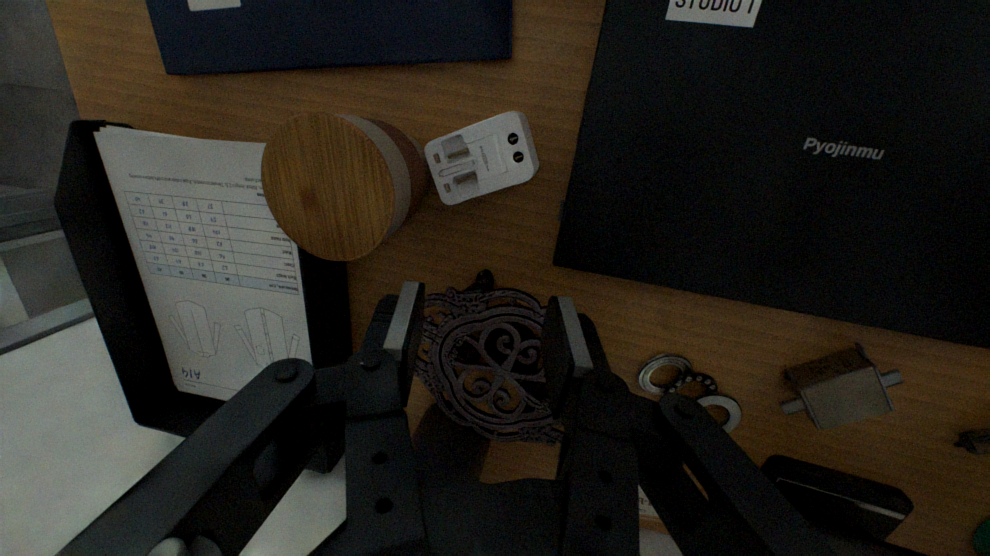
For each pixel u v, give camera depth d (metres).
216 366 0.474
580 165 0.296
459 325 0.335
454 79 0.315
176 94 0.374
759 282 0.300
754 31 0.244
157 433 0.527
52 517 0.418
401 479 0.072
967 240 0.261
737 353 0.349
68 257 1.493
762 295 0.303
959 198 0.253
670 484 0.104
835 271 0.285
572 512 0.070
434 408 0.435
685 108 0.268
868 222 0.269
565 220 0.315
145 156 0.382
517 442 0.444
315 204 0.260
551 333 0.134
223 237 0.398
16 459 0.475
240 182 0.369
